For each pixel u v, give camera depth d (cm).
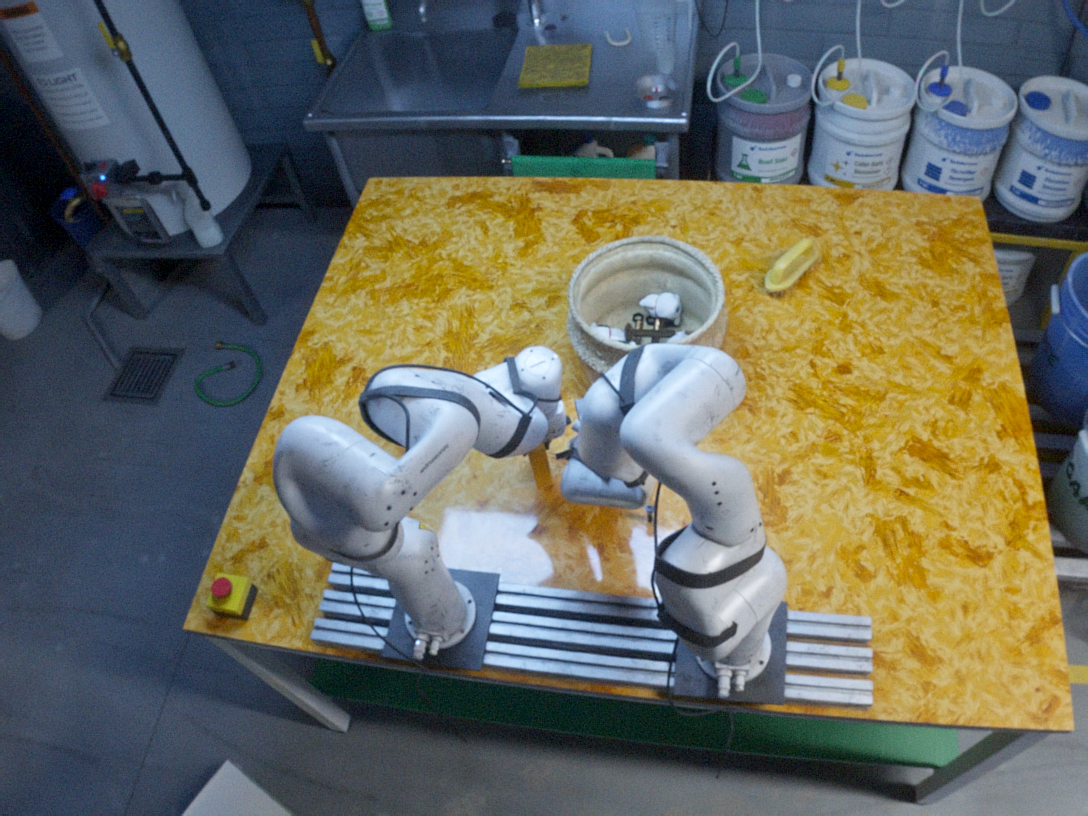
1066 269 246.8
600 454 110.3
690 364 96.8
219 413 289.3
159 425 289.7
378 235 208.3
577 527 154.9
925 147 232.6
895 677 131.7
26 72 228.1
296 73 290.8
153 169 259.0
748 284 184.4
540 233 201.5
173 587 250.9
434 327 187.7
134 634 242.8
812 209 196.2
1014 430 155.2
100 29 199.2
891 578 141.6
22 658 241.5
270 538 160.9
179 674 233.8
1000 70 238.2
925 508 148.4
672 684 132.0
